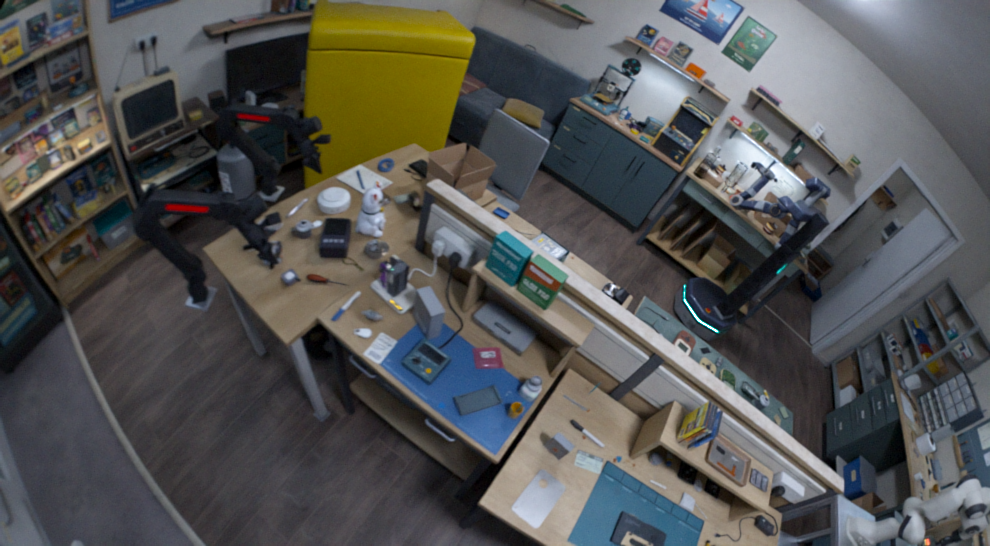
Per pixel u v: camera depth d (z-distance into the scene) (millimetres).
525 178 2063
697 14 2292
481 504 932
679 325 1709
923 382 2757
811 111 2446
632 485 1163
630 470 1194
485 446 998
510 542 1565
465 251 1114
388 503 1416
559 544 960
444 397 1020
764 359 3308
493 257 1024
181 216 1339
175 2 649
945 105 1414
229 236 940
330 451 1405
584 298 1094
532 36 2898
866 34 1511
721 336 3171
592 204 3415
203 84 1188
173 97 883
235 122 812
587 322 1123
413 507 1459
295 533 1147
